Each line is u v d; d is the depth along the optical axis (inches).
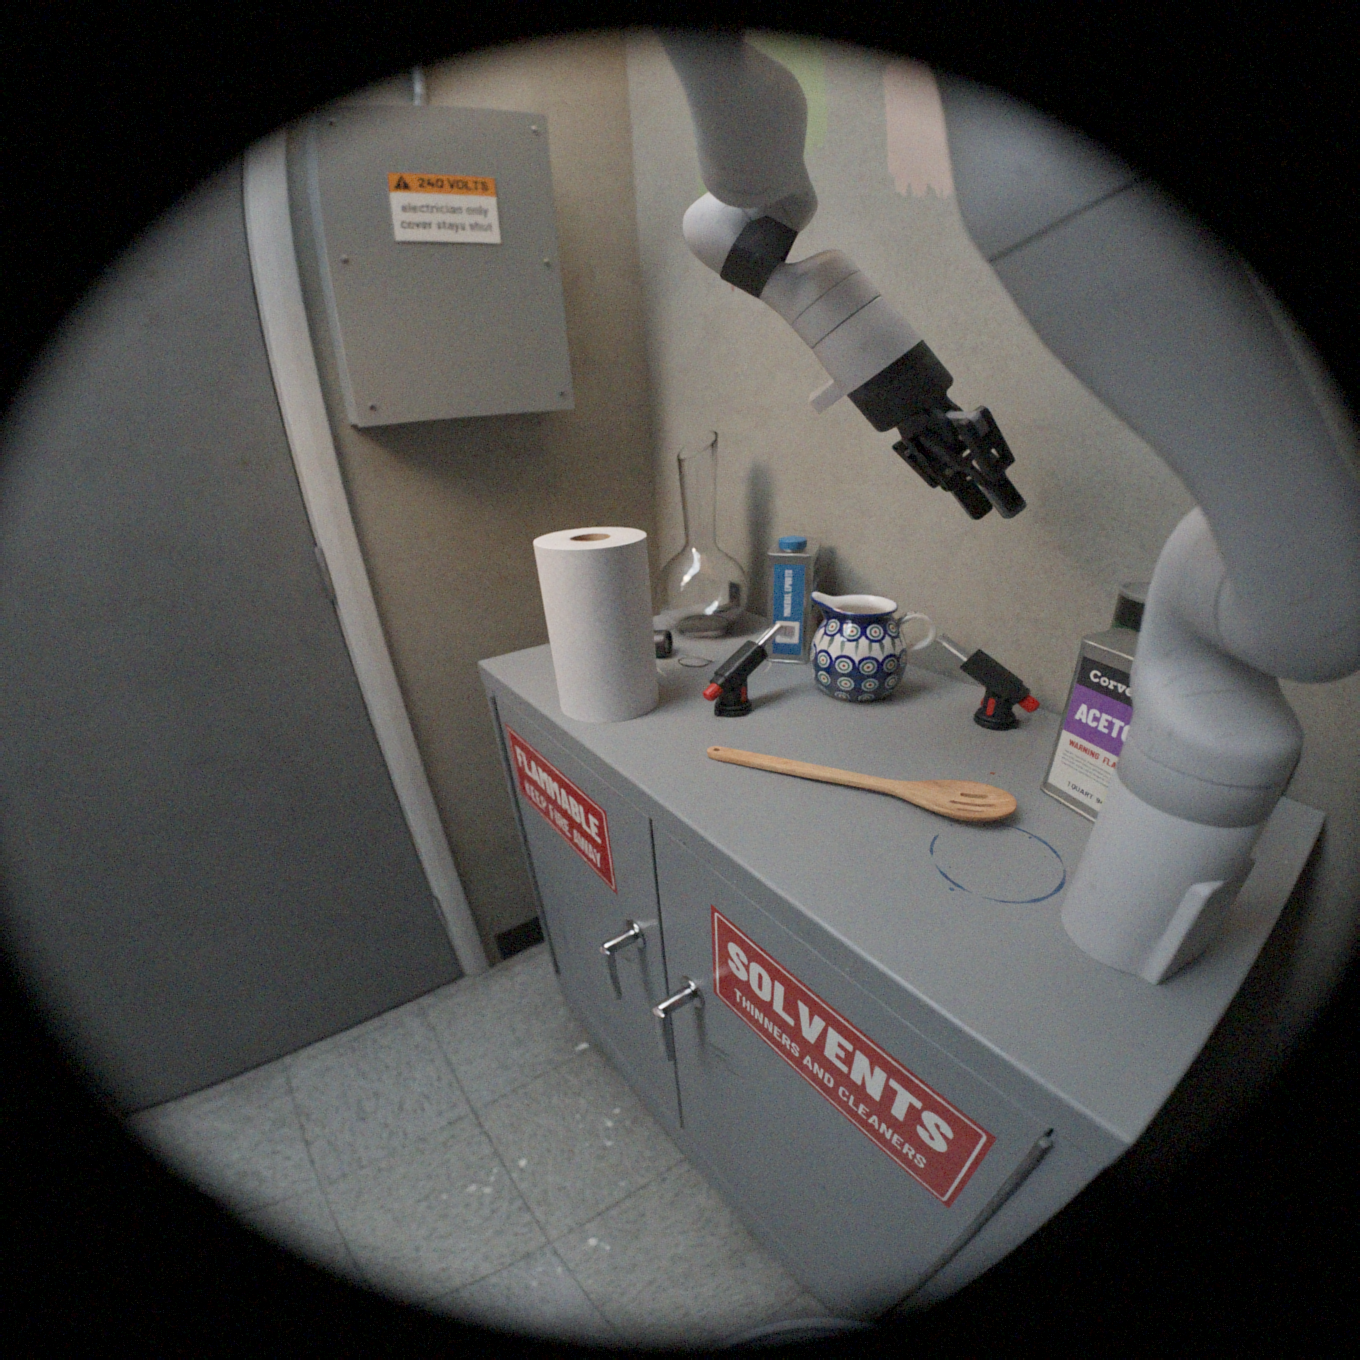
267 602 36.09
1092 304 8.31
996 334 24.87
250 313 29.91
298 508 35.20
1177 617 12.88
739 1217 35.77
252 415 31.99
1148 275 7.59
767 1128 26.62
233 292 29.00
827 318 18.20
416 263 30.55
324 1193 37.41
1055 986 15.20
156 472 30.30
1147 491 22.52
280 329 30.65
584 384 42.16
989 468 18.64
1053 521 25.94
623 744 27.81
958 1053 14.79
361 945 48.46
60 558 28.93
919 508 31.01
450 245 31.08
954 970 16.00
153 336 27.67
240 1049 45.13
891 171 25.25
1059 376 23.55
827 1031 19.62
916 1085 16.70
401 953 51.00
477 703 46.63
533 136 30.74
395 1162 40.08
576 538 28.34
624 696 29.25
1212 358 8.02
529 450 41.79
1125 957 15.15
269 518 34.49
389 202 28.50
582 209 37.25
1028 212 7.80
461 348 33.64
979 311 25.04
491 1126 42.91
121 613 31.67
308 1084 45.62
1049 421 24.55
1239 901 17.03
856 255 28.46
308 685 39.26
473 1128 42.75
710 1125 33.09
